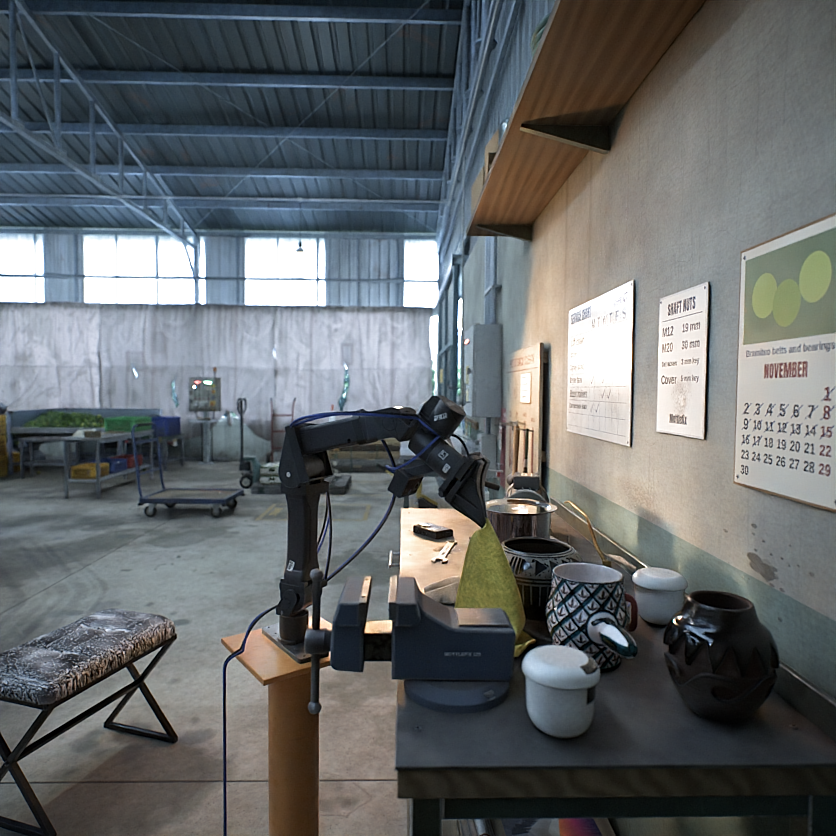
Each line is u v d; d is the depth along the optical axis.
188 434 11.113
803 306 0.880
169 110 7.817
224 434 11.175
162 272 11.130
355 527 5.904
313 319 11.072
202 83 7.137
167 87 7.390
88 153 8.767
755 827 1.002
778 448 0.936
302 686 1.251
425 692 0.879
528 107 1.626
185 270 11.134
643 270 1.491
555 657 0.810
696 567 1.210
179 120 8.022
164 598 3.867
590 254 1.917
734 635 0.806
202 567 4.543
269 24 6.422
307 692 1.259
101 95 7.540
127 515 6.363
